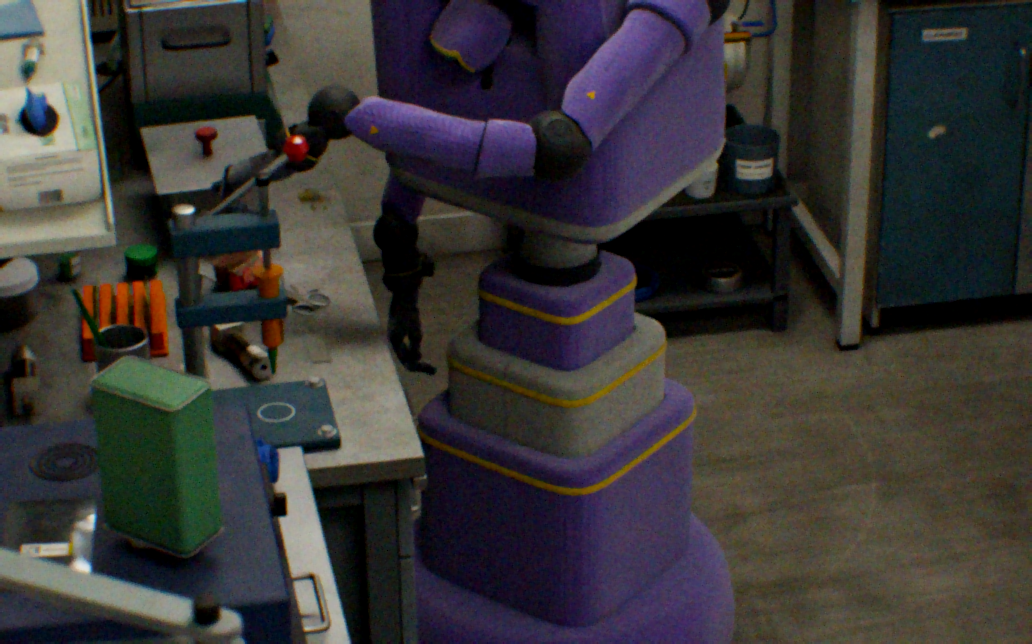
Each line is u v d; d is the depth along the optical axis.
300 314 3.400
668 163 3.655
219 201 3.551
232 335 3.295
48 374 3.269
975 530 4.507
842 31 5.106
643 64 3.381
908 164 4.946
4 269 3.385
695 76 3.646
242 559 2.477
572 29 3.430
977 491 4.621
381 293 5.316
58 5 3.511
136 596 0.808
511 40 3.604
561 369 3.846
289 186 3.756
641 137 3.574
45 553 2.476
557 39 3.450
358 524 3.191
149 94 3.762
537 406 3.846
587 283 3.846
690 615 4.003
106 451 2.435
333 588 2.735
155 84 3.757
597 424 3.861
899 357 5.062
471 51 3.518
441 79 3.647
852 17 4.773
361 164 5.346
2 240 2.866
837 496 4.613
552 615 3.953
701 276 5.145
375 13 3.645
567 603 3.931
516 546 3.937
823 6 5.213
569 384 3.811
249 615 2.421
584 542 3.878
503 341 3.891
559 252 3.828
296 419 3.139
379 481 3.118
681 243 5.318
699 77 3.656
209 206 3.552
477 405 3.923
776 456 4.737
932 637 4.222
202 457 2.421
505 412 3.892
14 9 3.481
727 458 4.732
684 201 4.987
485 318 3.898
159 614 0.799
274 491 2.907
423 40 3.637
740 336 5.142
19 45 3.383
